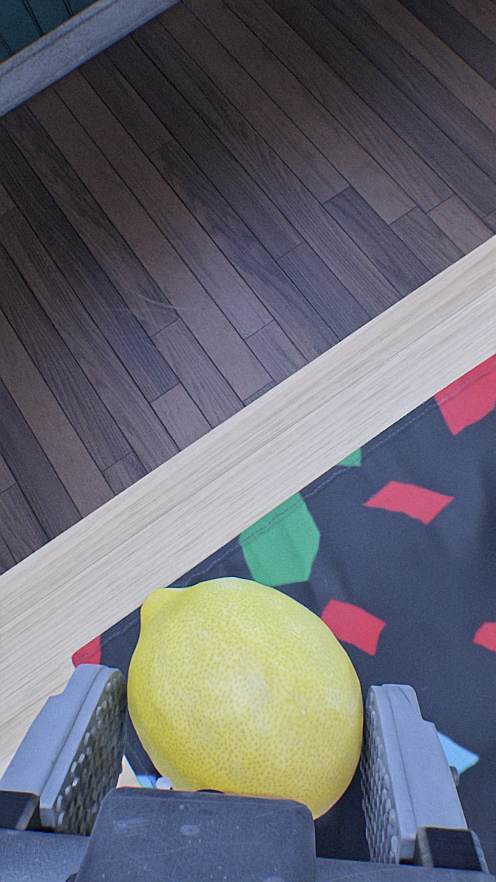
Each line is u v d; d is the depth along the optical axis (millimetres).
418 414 325
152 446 1252
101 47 1536
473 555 303
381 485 318
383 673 295
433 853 106
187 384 1277
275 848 79
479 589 299
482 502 309
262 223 1353
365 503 317
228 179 1394
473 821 274
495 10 1418
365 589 306
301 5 1497
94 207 1423
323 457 327
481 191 1302
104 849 79
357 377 336
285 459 330
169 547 326
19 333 1363
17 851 100
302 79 1439
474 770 279
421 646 296
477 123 1347
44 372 1329
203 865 77
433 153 1342
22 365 1341
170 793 87
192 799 86
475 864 104
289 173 1377
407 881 96
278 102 1431
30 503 1256
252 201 1371
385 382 333
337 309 1276
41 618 325
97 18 1472
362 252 1303
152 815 83
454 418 322
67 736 133
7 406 1320
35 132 1504
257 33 1493
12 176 1479
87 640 319
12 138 1509
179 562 323
